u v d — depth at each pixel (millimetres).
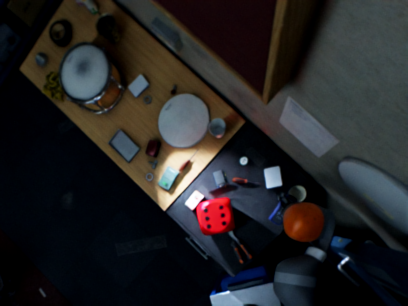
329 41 621
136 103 1712
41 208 2964
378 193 1000
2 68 2746
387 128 711
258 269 2393
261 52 652
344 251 1376
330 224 1044
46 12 2601
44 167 2898
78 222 2886
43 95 2805
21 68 1856
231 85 1367
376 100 659
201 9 704
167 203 1744
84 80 1573
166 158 1712
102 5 1685
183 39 1353
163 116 1663
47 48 1798
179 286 2725
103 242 2850
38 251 3036
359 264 1340
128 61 1692
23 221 3033
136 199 2717
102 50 1519
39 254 3038
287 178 1572
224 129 1588
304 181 1554
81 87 1582
